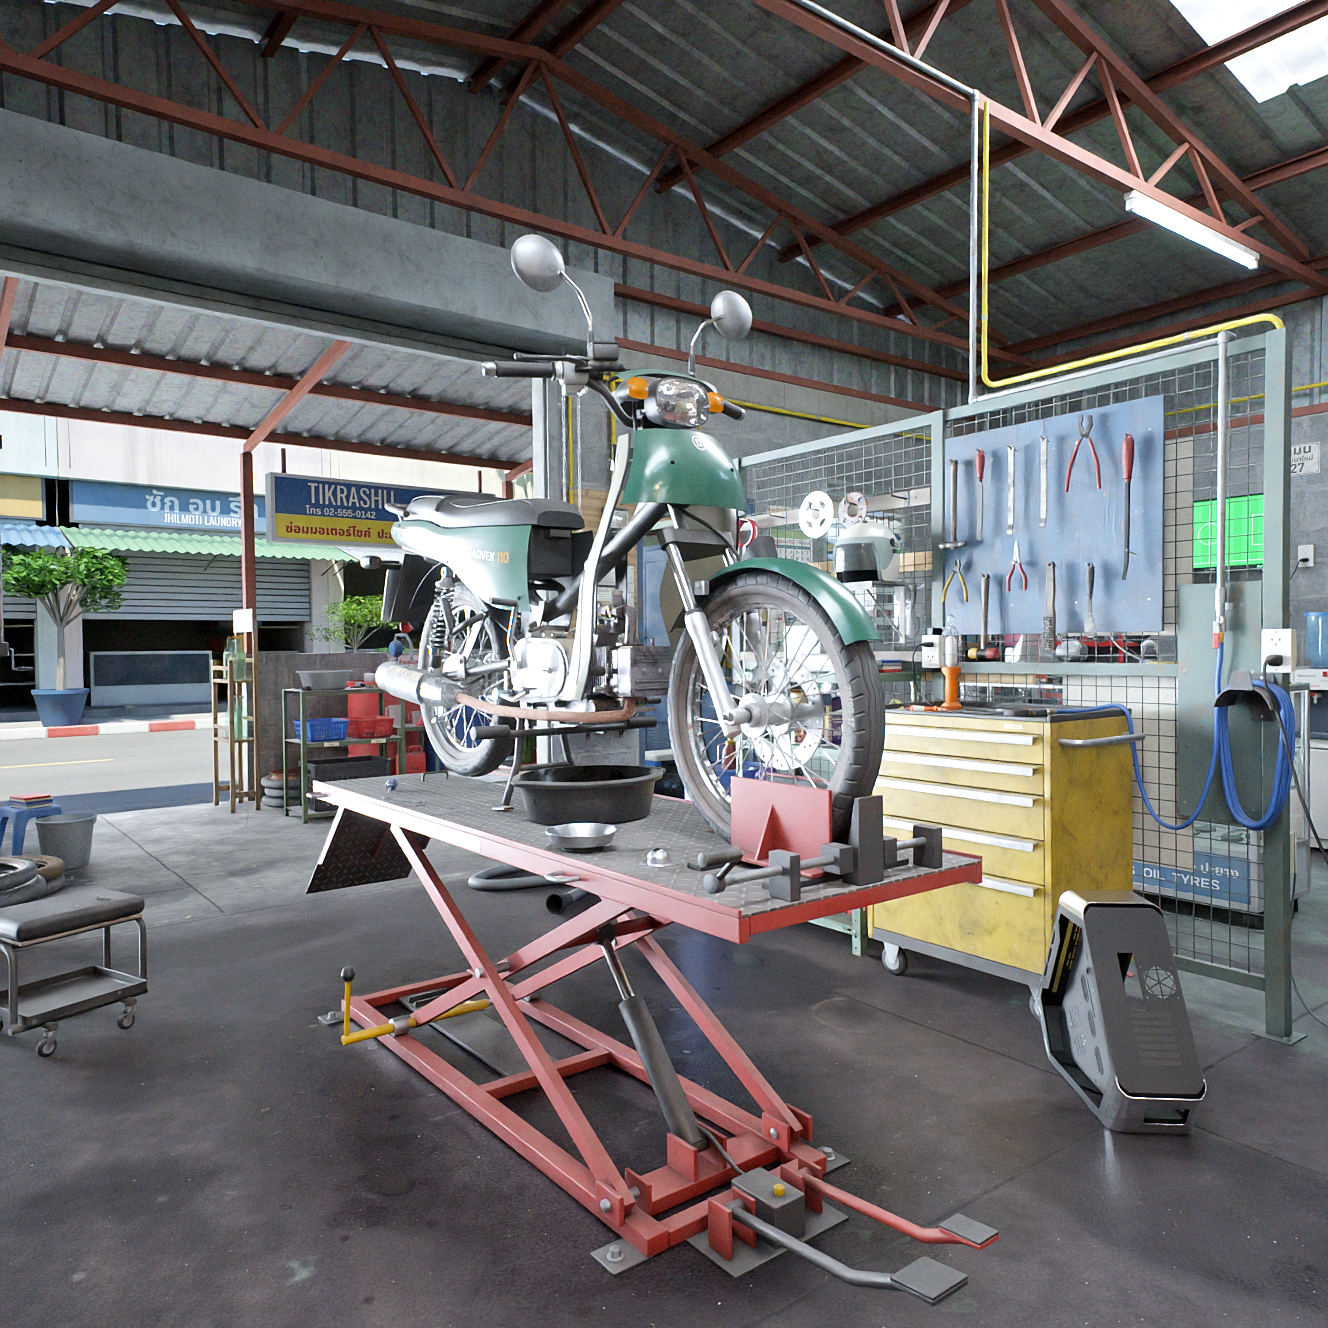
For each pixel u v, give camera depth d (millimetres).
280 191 3949
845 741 1711
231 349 6025
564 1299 1738
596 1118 2385
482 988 2496
